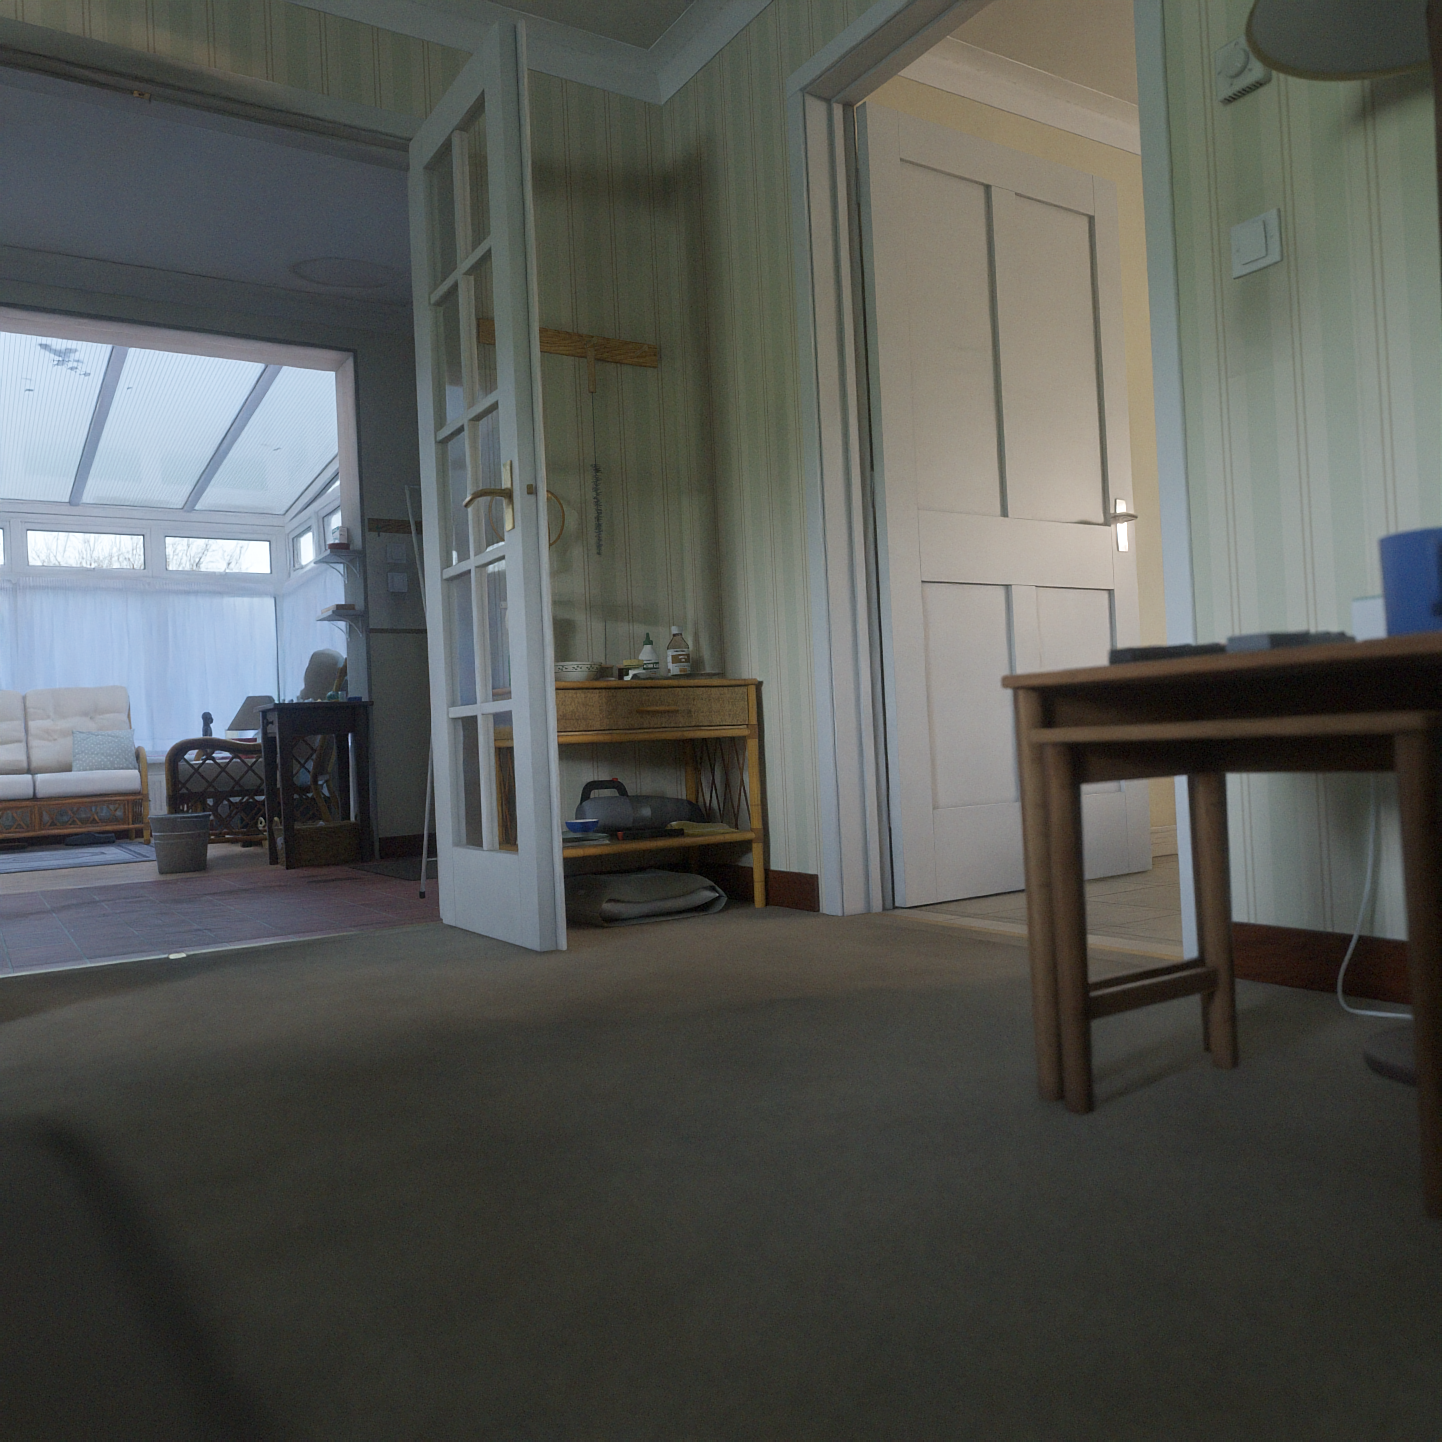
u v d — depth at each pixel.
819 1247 1.037
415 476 5.369
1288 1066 1.505
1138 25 2.124
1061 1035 1.372
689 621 3.506
